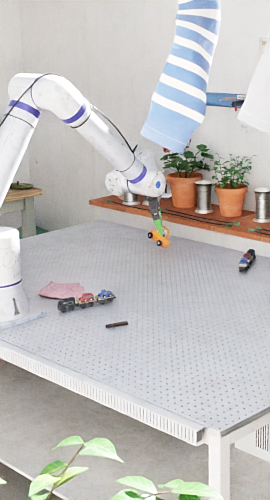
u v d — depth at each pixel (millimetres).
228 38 3992
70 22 4779
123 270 3464
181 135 1295
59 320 2924
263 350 2619
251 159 4035
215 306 3016
